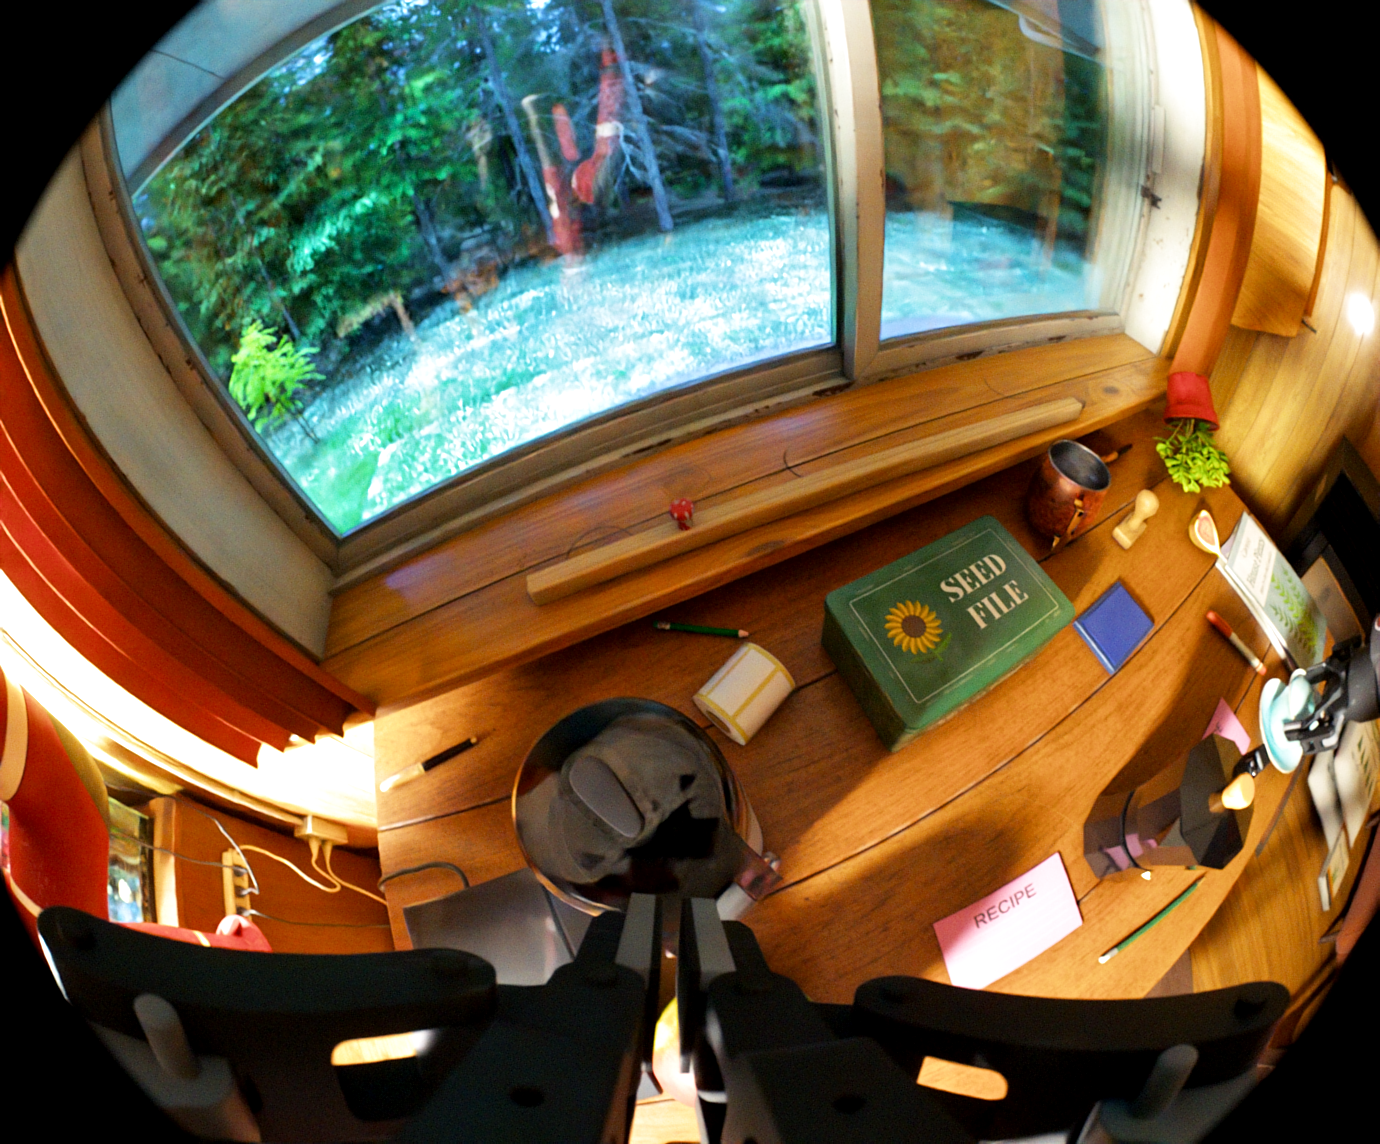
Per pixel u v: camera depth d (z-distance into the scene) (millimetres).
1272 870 372
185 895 318
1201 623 332
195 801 512
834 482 404
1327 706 118
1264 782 196
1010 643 314
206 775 469
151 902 254
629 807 132
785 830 334
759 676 359
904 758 350
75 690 208
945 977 232
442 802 383
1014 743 333
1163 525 420
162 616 178
